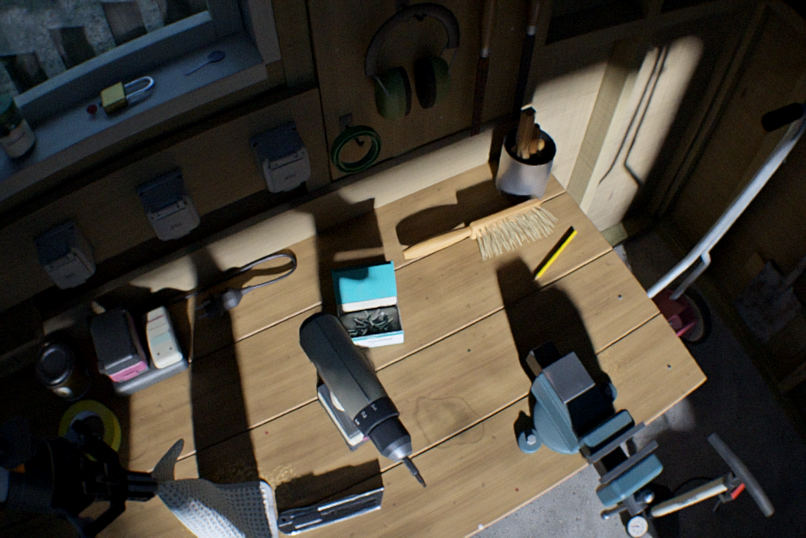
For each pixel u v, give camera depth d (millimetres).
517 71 1011
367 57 777
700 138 1748
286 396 931
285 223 1027
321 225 1084
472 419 908
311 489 850
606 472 791
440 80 851
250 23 712
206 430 898
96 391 927
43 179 703
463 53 912
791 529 1493
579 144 1506
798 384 1704
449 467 867
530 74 1035
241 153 842
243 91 780
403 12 740
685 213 2034
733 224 1806
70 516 441
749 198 1133
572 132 1440
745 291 1648
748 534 1509
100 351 843
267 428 902
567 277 1043
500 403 922
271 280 1031
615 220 2088
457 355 968
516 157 1064
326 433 899
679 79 1494
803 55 1246
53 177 711
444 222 1109
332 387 706
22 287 798
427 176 1125
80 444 501
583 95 1329
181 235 824
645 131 1642
